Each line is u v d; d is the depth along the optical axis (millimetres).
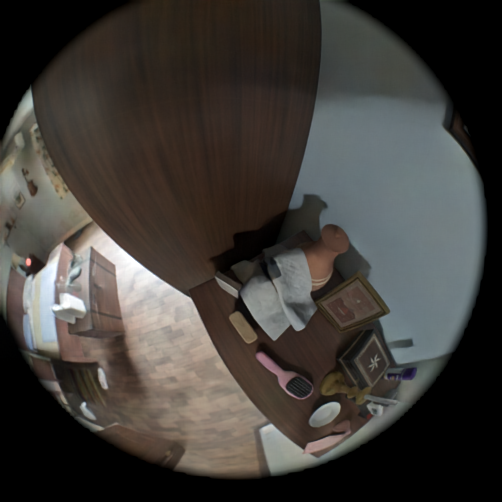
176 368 812
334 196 376
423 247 137
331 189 377
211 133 229
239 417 497
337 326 306
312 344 295
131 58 63
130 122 142
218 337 328
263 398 203
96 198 185
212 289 415
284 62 151
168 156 221
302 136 328
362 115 180
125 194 221
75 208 1522
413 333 119
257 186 396
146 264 390
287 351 293
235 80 165
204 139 232
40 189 748
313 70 172
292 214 609
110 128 128
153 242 346
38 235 984
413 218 158
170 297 1239
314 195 452
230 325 350
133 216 263
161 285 1308
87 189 162
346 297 278
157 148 199
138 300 1185
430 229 113
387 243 245
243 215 463
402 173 157
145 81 106
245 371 264
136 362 769
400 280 209
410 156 121
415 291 153
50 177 781
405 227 185
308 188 465
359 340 240
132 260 1464
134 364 748
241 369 268
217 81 156
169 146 209
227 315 368
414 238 162
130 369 697
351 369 181
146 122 157
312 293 393
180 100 158
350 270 398
